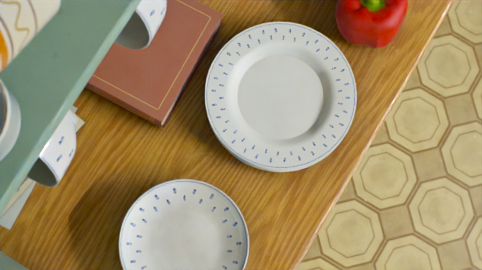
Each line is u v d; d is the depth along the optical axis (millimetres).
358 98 980
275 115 948
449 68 1897
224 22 994
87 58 686
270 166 927
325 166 966
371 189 1848
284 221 955
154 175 962
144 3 769
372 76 985
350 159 968
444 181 1853
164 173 963
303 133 944
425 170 1856
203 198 918
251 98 951
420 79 1892
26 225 951
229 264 906
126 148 967
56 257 945
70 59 686
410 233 1832
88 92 978
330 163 967
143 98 943
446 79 1893
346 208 1840
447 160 1861
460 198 1846
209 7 962
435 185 1851
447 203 1844
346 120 937
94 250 947
